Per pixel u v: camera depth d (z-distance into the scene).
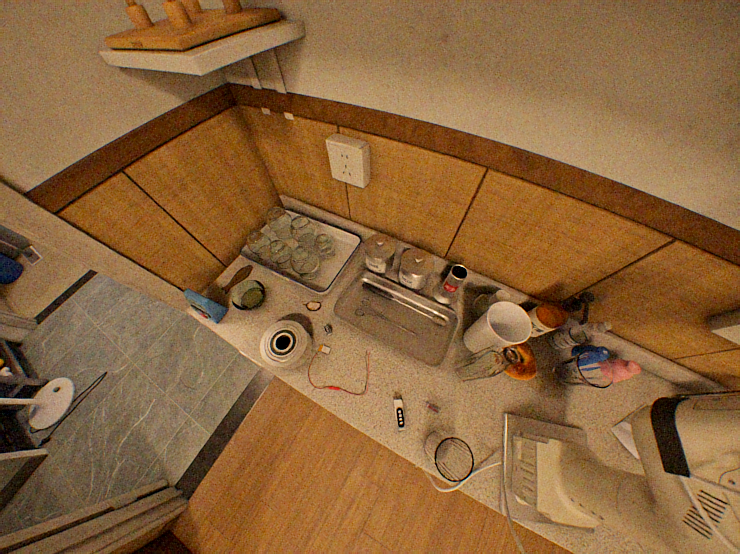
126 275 0.410
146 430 1.113
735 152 0.176
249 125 0.492
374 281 0.576
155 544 0.816
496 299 0.461
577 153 0.254
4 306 1.432
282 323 0.482
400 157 0.384
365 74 0.299
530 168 0.292
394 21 0.235
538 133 0.259
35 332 1.378
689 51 0.149
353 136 0.393
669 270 0.294
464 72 0.246
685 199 0.227
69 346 1.333
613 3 0.152
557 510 0.293
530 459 0.339
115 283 1.575
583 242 0.337
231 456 1.069
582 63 0.191
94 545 0.591
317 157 0.479
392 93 0.305
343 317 0.535
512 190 0.332
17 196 0.246
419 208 0.460
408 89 0.291
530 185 0.312
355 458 1.073
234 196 0.557
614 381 0.452
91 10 0.230
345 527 0.938
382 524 0.944
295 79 0.353
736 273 0.246
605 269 0.351
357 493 1.003
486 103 0.261
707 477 0.157
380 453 1.084
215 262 0.595
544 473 0.316
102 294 1.528
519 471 0.357
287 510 0.967
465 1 0.196
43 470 0.995
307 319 0.535
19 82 0.211
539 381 0.463
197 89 0.380
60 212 0.295
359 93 0.326
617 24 0.160
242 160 0.529
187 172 0.433
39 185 0.264
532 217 0.350
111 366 1.275
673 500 0.171
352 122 0.368
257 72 0.372
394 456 1.077
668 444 0.180
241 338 0.512
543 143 0.265
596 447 0.398
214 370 1.276
